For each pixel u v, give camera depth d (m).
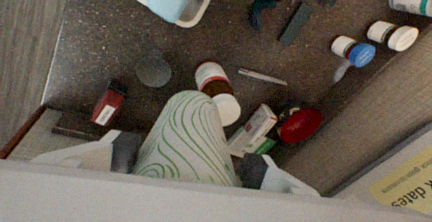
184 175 0.088
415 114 0.387
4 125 1.273
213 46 0.373
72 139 0.351
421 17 0.419
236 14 0.348
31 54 1.071
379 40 0.412
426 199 0.329
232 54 0.393
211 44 0.370
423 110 0.380
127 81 0.372
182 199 0.052
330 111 0.509
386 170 0.383
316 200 0.068
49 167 0.052
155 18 0.319
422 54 0.411
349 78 0.498
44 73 1.144
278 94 0.491
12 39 1.011
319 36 0.418
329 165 0.483
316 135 0.538
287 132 0.529
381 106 0.437
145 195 0.050
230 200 0.056
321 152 0.511
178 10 0.190
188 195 0.054
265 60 0.421
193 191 0.056
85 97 0.370
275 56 0.421
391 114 0.418
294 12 0.367
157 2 0.180
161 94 0.408
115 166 0.089
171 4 0.184
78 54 0.323
